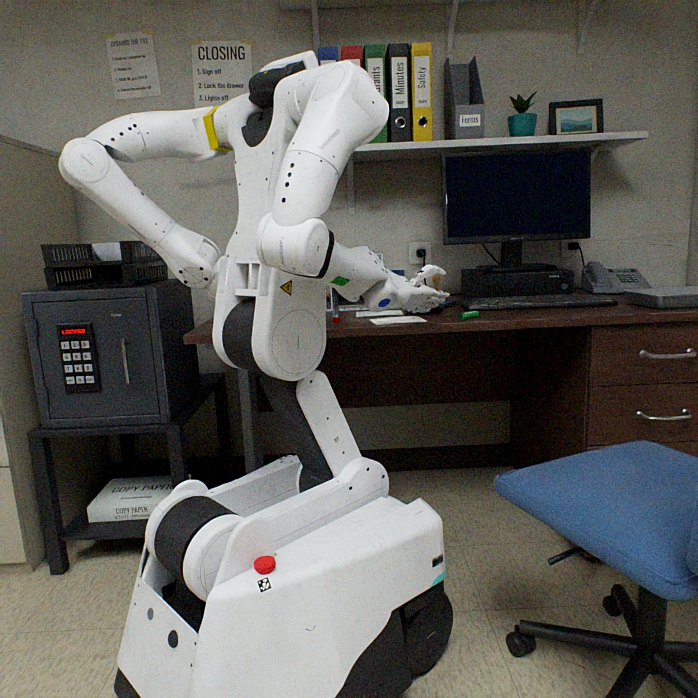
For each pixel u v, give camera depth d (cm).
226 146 120.4
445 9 197.0
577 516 98.7
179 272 121.9
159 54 198.9
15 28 196.7
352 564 104.2
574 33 199.4
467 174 182.7
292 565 101.6
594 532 94.3
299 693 97.9
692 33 199.9
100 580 163.8
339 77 87.0
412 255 212.7
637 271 197.9
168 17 196.6
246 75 200.5
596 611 140.8
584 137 180.4
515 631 128.7
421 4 196.9
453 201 183.6
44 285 183.8
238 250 111.8
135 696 108.4
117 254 184.9
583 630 120.0
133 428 158.9
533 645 126.7
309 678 98.7
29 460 170.5
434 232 212.3
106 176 110.1
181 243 119.2
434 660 124.2
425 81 177.2
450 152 192.8
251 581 97.5
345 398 207.8
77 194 207.9
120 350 156.9
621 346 147.1
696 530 77.1
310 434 117.9
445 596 125.1
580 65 201.5
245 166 108.9
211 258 124.6
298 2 190.2
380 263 114.2
